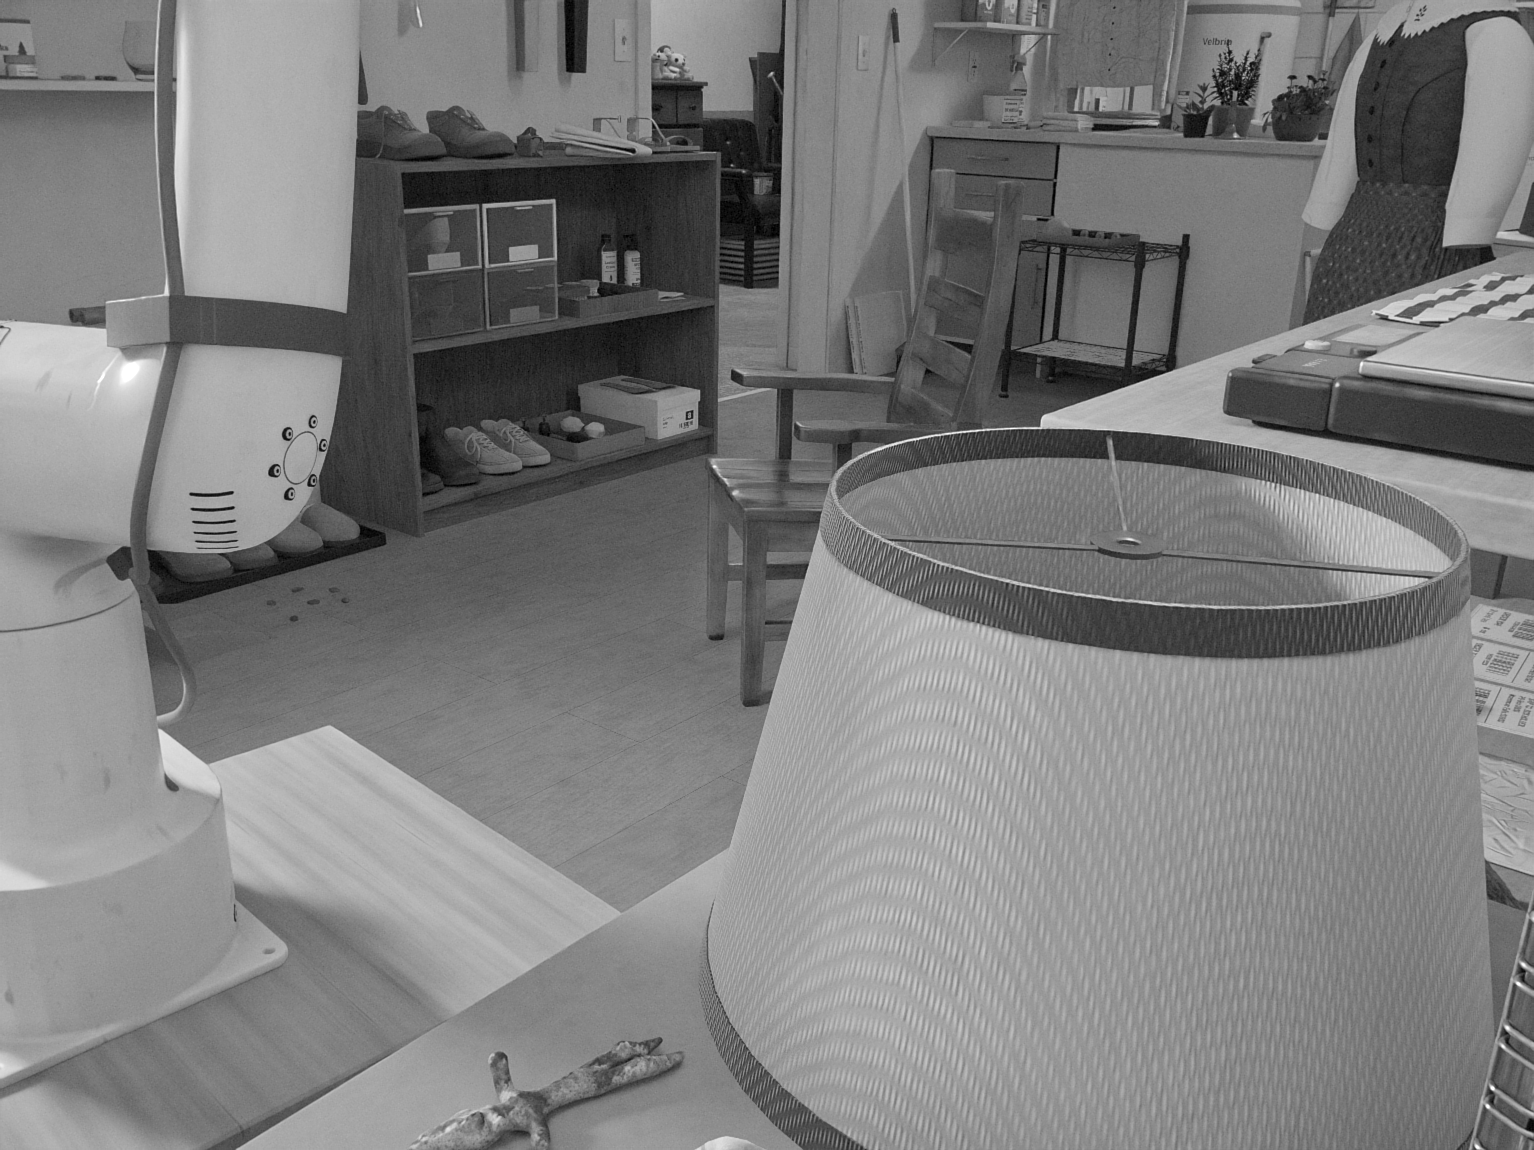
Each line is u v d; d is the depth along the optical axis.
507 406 3.960
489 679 2.558
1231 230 4.723
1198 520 0.529
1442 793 0.379
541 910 0.662
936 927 0.377
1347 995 0.366
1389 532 0.465
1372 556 0.477
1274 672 0.348
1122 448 0.524
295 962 0.619
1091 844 0.357
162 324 0.455
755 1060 0.427
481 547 3.267
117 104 2.935
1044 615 0.355
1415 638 0.364
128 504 0.481
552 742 2.324
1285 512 0.504
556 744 2.317
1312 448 0.647
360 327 3.253
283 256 0.473
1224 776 0.351
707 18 7.698
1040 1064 0.367
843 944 0.397
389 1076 0.433
